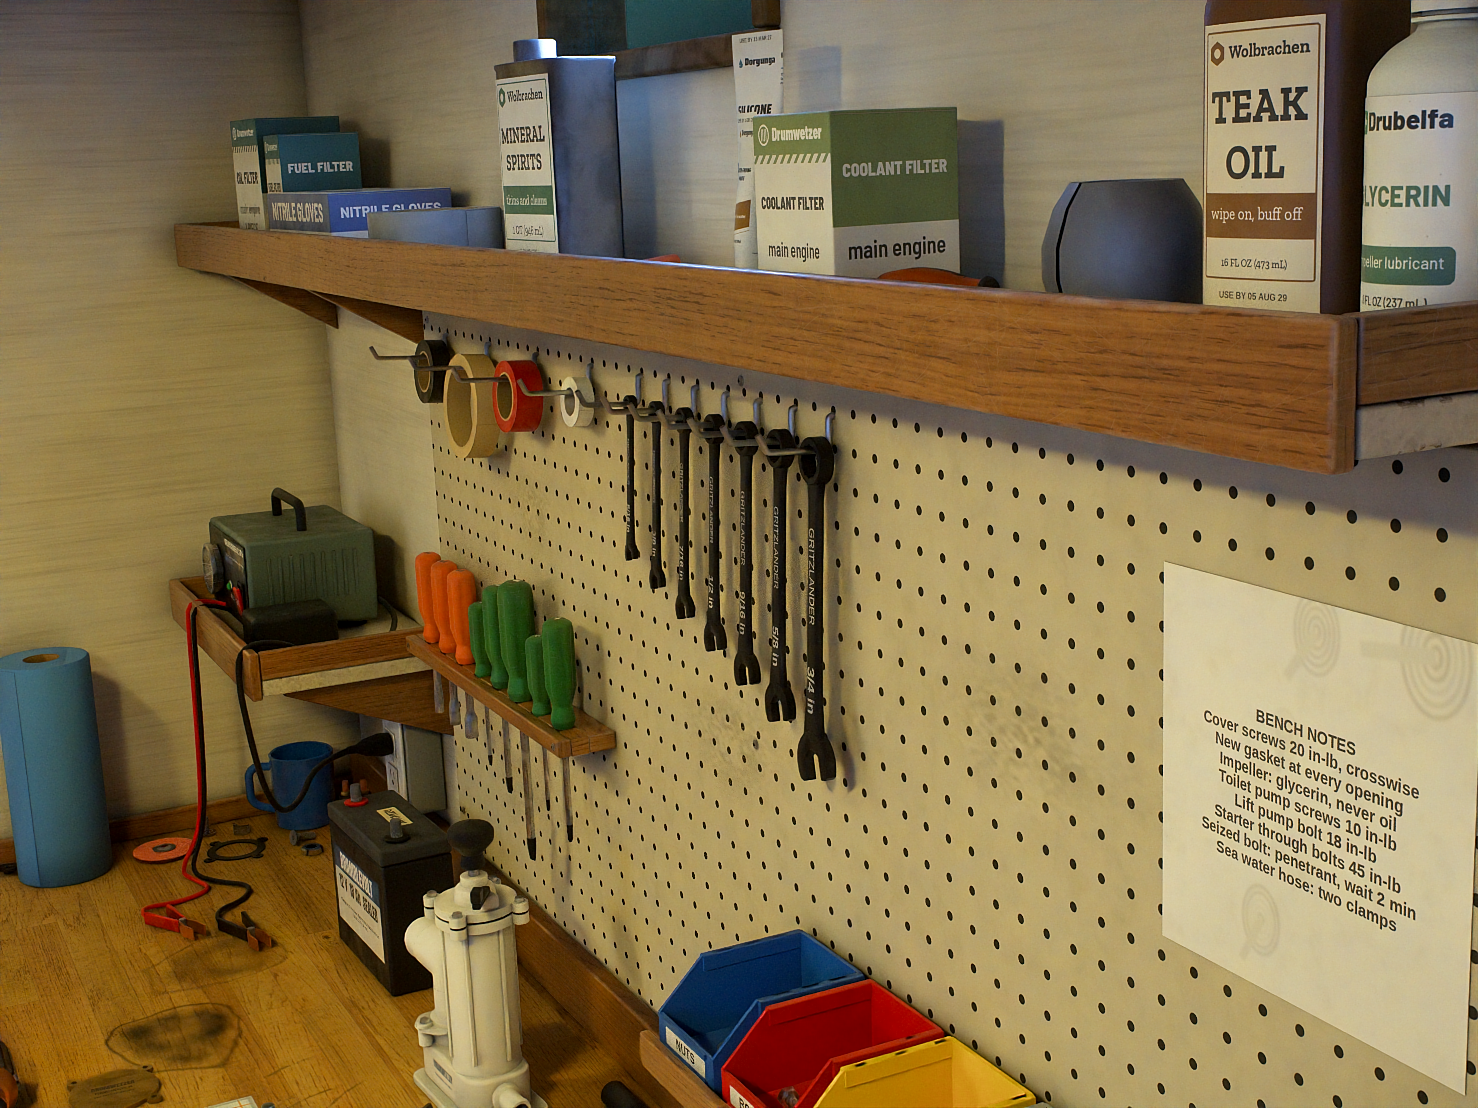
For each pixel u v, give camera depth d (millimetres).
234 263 2041
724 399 1363
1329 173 729
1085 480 1000
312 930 2108
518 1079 1665
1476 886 794
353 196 1821
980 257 1102
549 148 1420
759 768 1401
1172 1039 995
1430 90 659
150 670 2411
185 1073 1786
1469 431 645
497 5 1746
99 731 2394
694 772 1509
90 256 2297
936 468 1129
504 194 1504
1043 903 1087
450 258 1392
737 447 1325
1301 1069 907
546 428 1706
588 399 1570
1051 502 1030
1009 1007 1134
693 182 1427
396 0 2009
